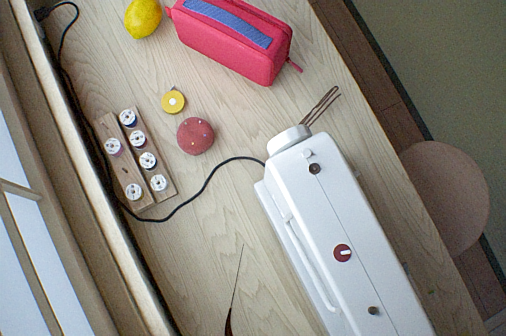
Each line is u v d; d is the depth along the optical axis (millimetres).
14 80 903
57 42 1091
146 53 1085
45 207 818
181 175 1038
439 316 986
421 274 1001
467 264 1710
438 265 1004
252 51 927
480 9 1881
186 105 1064
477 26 1868
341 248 725
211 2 943
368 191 1031
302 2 1105
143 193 979
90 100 1067
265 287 999
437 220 1285
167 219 1018
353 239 729
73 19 1095
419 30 1863
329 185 743
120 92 1070
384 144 1048
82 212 863
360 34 1859
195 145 1006
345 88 1069
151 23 1041
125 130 1043
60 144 881
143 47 1087
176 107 1050
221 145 1049
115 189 1033
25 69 910
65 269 801
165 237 1016
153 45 1088
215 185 1034
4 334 511
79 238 852
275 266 1006
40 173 833
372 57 1843
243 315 989
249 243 1014
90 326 785
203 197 1030
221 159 1043
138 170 1000
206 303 993
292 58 1081
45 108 893
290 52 1084
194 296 996
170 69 1078
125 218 1092
